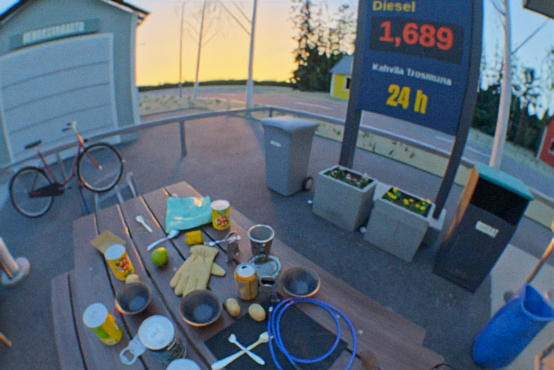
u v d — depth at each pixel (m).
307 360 0.458
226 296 0.625
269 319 0.558
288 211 2.397
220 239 0.860
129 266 0.619
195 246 0.777
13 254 1.107
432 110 1.712
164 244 0.793
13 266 0.915
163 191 1.159
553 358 0.244
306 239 2.002
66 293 0.711
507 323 0.690
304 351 0.482
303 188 2.779
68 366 0.420
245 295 0.598
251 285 0.583
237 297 0.627
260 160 3.711
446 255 1.483
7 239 1.218
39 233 1.486
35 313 0.789
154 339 0.368
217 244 0.847
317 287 0.625
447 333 1.074
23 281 0.943
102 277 0.586
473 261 1.310
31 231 1.468
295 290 0.656
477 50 1.200
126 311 0.468
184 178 2.938
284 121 2.308
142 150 3.970
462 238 1.356
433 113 1.715
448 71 1.466
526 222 2.362
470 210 1.270
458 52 1.326
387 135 3.302
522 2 0.925
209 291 0.577
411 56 1.656
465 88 1.413
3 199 1.803
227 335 0.501
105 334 0.375
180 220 0.903
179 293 0.594
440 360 0.409
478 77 1.295
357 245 1.953
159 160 3.504
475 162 1.391
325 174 2.263
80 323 0.612
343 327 0.549
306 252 1.848
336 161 3.944
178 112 8.502
